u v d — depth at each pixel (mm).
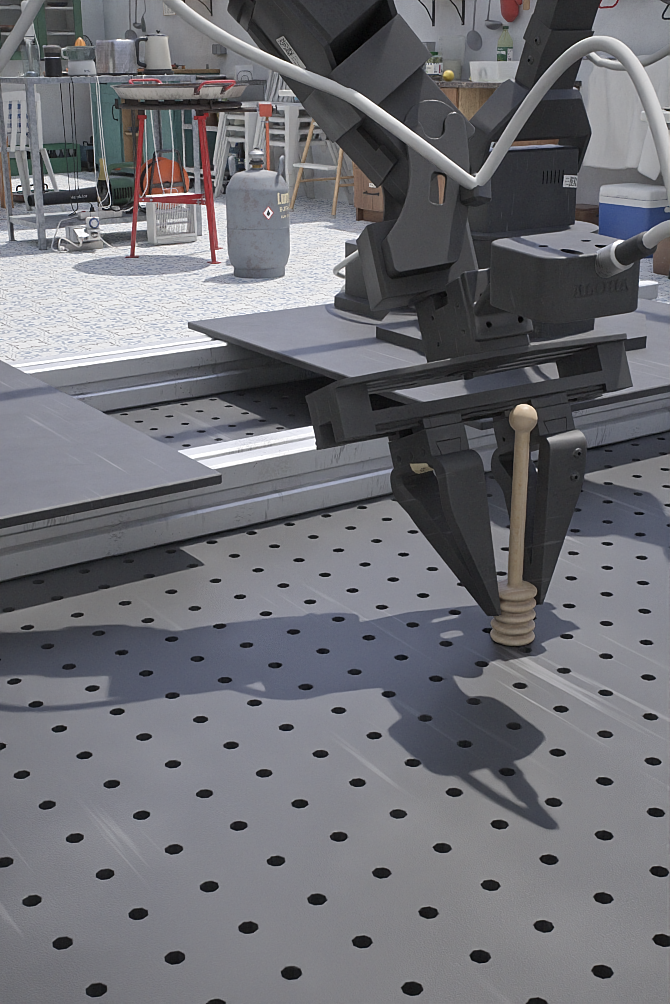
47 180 11164
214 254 6597
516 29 7506
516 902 411
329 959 386
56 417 793
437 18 8072
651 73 6584
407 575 669
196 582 663
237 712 532
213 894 416
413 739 509
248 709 534
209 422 953
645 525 736
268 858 435
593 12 912
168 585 660
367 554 698
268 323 1065
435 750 501
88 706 538
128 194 7627
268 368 1050
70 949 391
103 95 11318
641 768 487
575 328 973
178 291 5824
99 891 418
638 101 6643
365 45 552
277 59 537
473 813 459
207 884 423
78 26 11554
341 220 8256
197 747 505
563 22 903
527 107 527
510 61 7508
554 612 623
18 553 665
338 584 659
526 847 439
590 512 758
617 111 6821
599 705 534
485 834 447
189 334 4921
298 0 540
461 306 556
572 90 946
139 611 629
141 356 985
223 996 371
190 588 656
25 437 752
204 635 603
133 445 735
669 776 481
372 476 779
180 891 418
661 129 455
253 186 5982
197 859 435
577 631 602
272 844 442
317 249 7037
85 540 684
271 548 708
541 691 546
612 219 6731
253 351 1037
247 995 371
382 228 572
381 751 501
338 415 546
